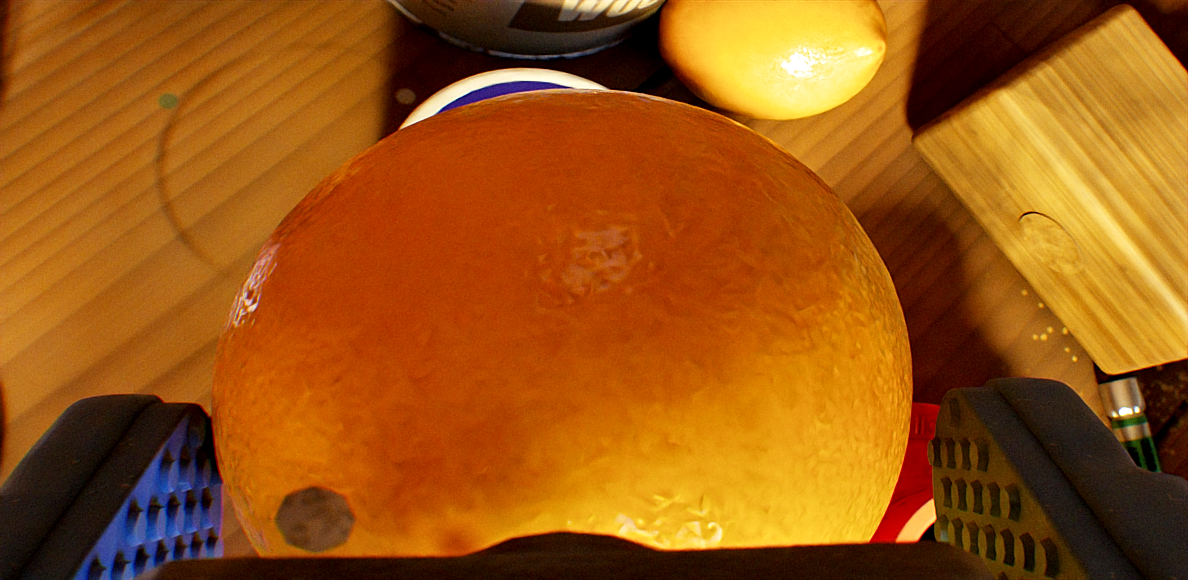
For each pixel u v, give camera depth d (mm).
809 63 395
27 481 90
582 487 89
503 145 105
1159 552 84
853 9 398
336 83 406
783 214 108
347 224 102
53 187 367
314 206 108
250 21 403
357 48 412
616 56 442
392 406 90
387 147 112
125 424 100
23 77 373
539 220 97
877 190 460
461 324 92
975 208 456
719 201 104
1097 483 94
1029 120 417
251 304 104
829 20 394
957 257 462
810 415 99
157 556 95
